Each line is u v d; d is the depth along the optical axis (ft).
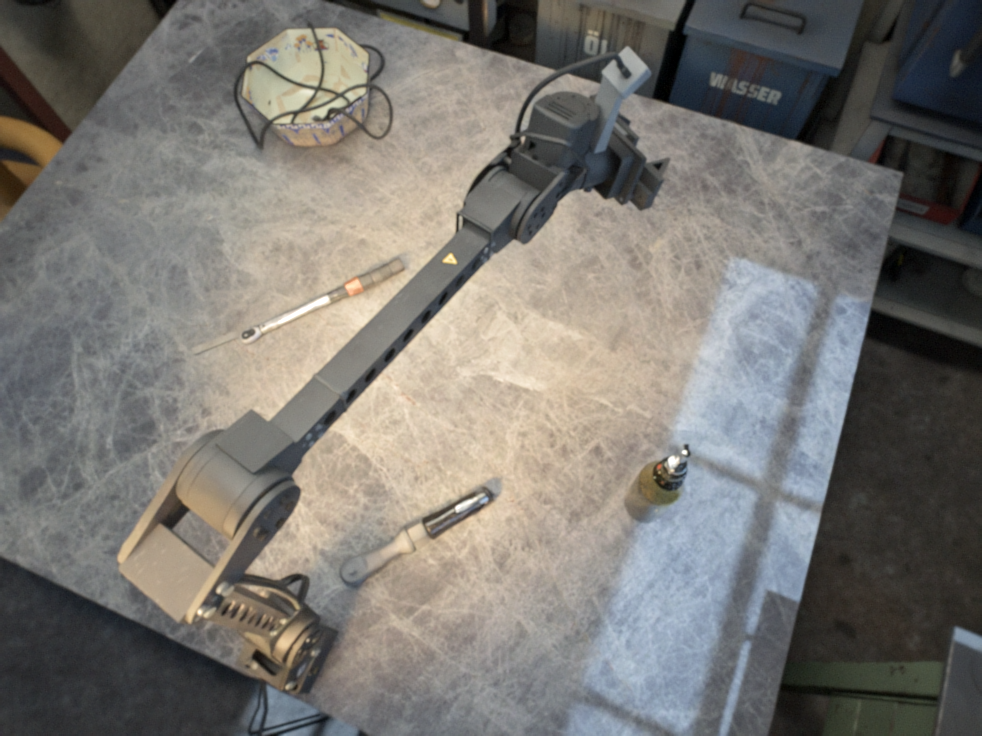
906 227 5.303
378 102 4.674
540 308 4.058
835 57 4.704
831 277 4.091
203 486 1.821
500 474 3.688
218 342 4.002
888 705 3.360
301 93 4.647
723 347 3.937
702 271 4.127
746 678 3.290
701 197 4.326
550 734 3.219
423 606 3.444
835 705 3.872
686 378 3.871
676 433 3.752
